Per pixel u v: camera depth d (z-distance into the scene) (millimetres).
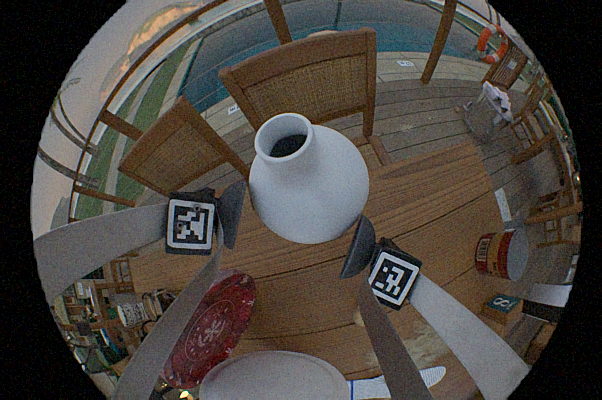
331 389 141
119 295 1420
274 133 67
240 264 313
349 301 266
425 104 1054
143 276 371
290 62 300
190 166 518
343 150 79
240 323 266
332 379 166
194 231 55
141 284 369
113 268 927
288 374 178
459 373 158
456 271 232
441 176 270
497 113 545
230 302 224
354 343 246
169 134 360
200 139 437
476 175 251
